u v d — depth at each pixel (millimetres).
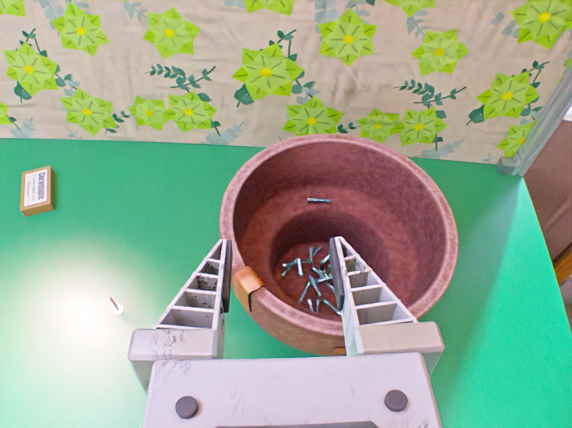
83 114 808
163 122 826
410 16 624
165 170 828
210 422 104
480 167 880
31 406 560
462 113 779
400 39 659
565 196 1149
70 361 606
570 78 665
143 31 658
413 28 641
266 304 462
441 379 624
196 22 645
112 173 817
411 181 593
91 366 605
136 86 752
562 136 966
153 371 116
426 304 473
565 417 587
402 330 137
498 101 749
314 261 714
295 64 709
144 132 849
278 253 678
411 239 627
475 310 692
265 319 491
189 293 157
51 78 732
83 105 789
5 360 594
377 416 105
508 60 673
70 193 784
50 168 789
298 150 611
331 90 752
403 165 593
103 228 745
